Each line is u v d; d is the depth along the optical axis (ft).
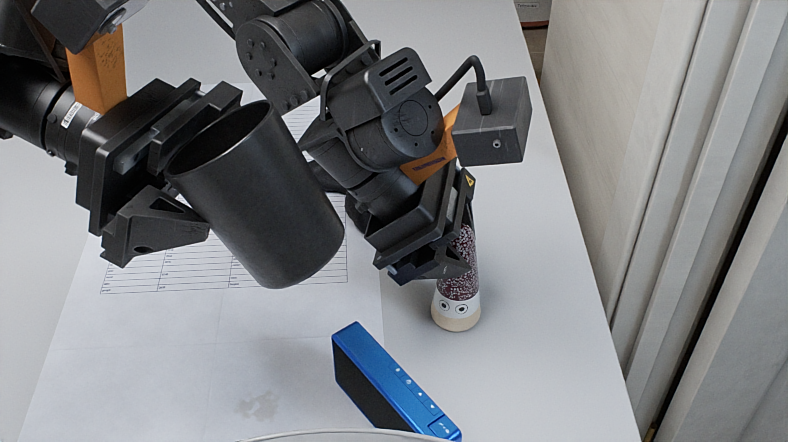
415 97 1.715
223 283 2.387
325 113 1.753
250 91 3.245
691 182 2.523
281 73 1.771
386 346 2.195
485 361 2.151
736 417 3.409
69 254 2.492
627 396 2.057
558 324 2.253
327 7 1.826
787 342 3.048
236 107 1.643
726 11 2.103
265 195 1.395
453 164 2.046
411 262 1.938
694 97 2.300
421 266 1.934
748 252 2.670
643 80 2.659
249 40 1.778
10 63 1.497
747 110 2.290
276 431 1.981
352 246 2.512
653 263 2.803
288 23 1.758
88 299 2.338
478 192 2.722
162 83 1.592
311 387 2.086
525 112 1.743
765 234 2.559
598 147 3.225
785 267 2.684
